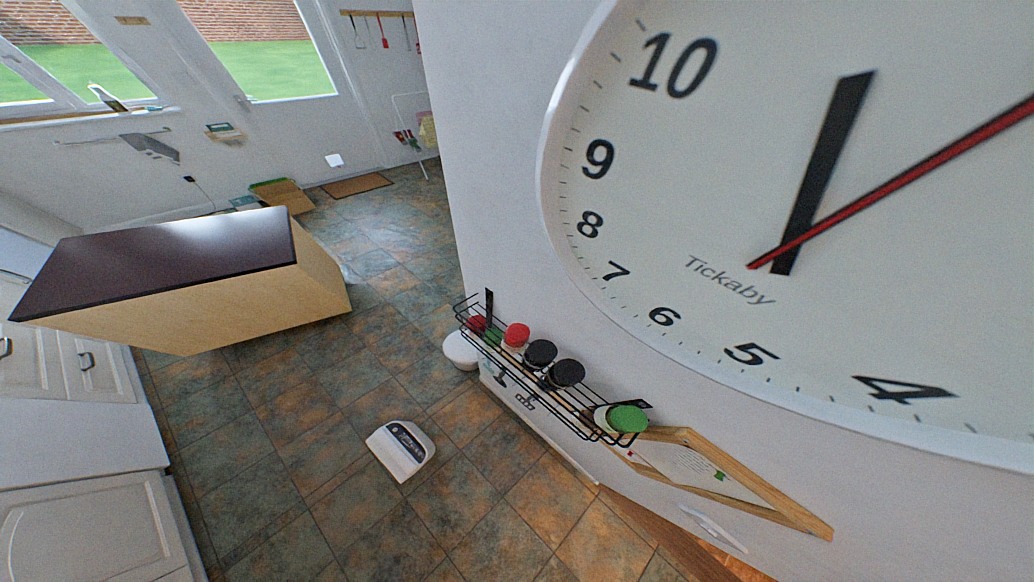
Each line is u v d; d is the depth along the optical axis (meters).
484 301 0.519
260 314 1.510
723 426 0.266
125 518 0.984
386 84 2.779
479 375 1.649
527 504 1.315
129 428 1.235
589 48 0.096
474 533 1.233
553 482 1.381
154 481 1.150
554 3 0.124
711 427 0.283
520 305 0.408
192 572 1.069
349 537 1.197
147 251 1.258
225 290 1.270
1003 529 0.151
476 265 0.417
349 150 3.101
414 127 3.300
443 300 2.111
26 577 0.732
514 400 1.313
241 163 2.511
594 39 0.093
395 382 1.663
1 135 1.677
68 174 1.943
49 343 1.265
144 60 1.799
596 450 0.788
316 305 1.643
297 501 1.265
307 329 1.863
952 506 0.162
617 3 0.082
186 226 1.390
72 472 0.967
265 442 1.410
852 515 0.228
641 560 1.212
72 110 1.804
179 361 1.658
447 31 0.171
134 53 1.757
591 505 1.330
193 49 1.932
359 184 3.153
